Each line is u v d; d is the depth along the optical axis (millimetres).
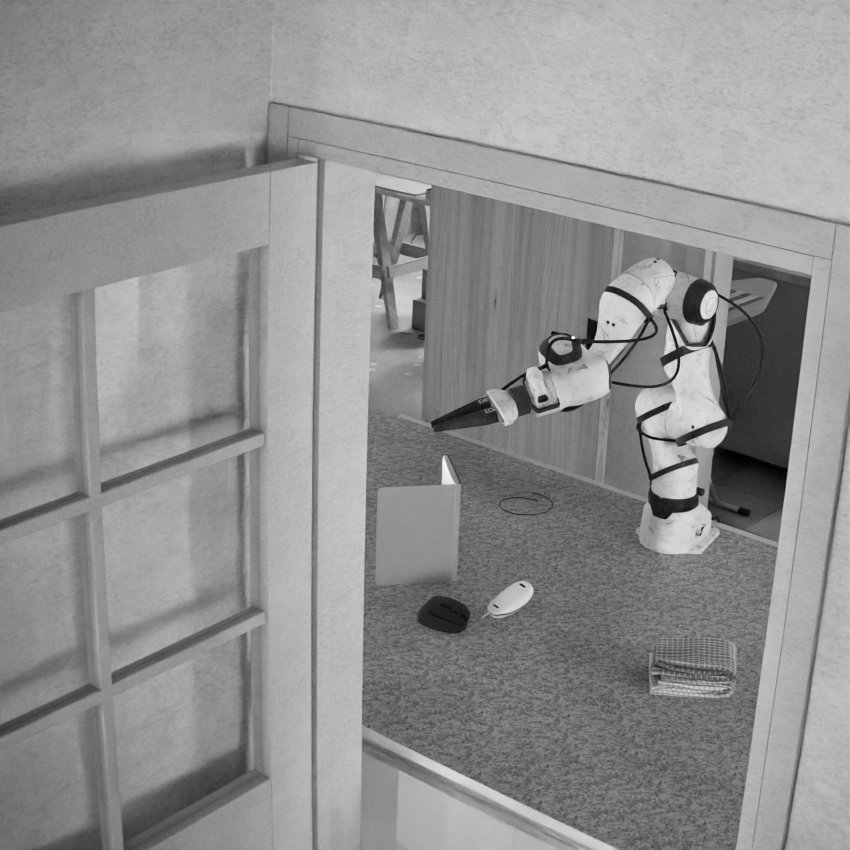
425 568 3597
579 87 2044
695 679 3190
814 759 2066
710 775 2931
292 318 2371
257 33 2331
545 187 2100
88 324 2045
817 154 1862
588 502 4108
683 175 1981
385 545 3550
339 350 2553
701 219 1966
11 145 2026
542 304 4988
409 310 8500
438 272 5340
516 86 2105
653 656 3261
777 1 1845
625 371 5065
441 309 5365
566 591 3619
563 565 3747
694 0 1912
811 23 1826
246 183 2219
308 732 2650
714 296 3574
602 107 2030
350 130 2288
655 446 3806
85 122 2116
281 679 2555
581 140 2062
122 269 2064
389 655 3281
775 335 6398
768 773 2102
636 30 1972
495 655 3314
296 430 2441
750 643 3437
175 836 2421
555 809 2794
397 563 3574
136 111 2184
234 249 2232
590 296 4822
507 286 5094
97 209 2002
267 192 2259
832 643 2008
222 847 2526
